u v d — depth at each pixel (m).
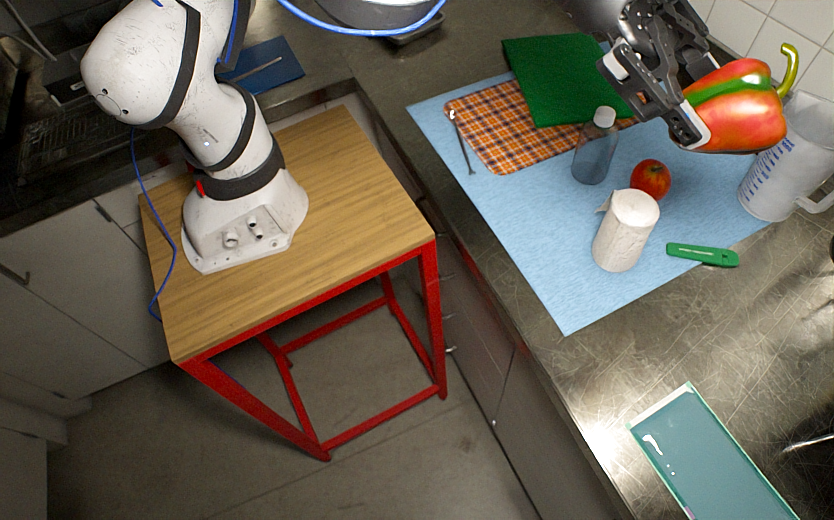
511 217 0.737
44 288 1.050
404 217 0.744
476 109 0.876
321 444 1.305
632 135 0.818
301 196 0.756
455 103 0.890
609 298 0.648
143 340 1.375
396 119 0.883
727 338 0.599
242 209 0.667
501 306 0.660
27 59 1.113
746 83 0.319
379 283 1.724
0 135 0.981
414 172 0.819
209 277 0.711
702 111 0.334
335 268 0.702
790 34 0.688
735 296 0.632
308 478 1.376
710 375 0.574
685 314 0.624
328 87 0.964
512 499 1.303
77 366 1.325
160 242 0.758
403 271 1.732
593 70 0.908
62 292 1.086
